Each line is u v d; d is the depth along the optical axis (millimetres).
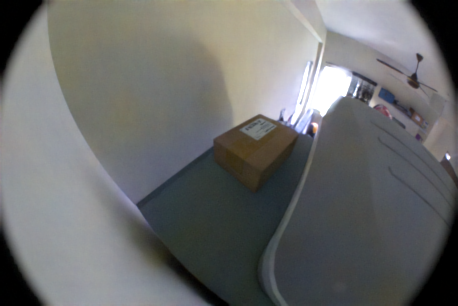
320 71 2489
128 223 175
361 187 68
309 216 86
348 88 2150
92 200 101
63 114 112
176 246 206
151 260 137
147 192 406
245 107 663
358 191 67
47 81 66
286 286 70
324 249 57
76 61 122
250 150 279
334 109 205
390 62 1220
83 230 55
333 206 70
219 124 561
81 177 103
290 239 91
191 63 326
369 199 58
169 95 327
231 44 393
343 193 71
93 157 209
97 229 75
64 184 61
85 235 54
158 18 195
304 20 823
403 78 1136
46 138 53
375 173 72
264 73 655
